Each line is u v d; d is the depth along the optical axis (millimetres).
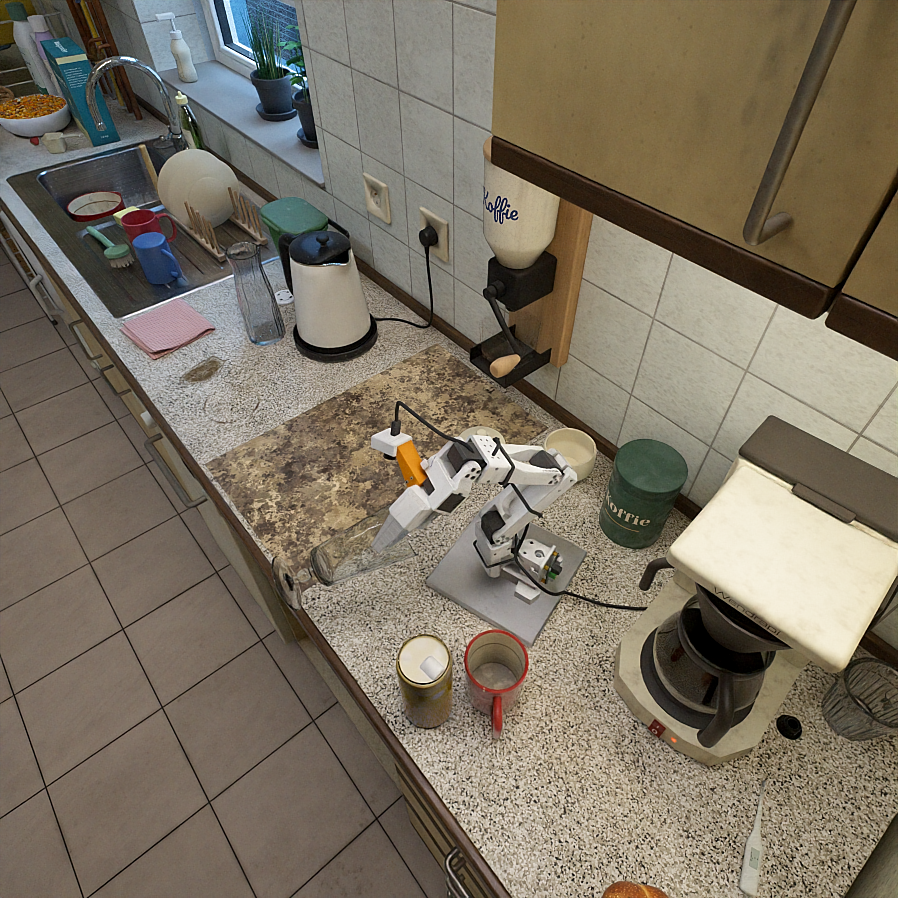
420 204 1187
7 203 1739
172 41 1829
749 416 831
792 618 545
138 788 1556
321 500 1035
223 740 1630
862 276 340
